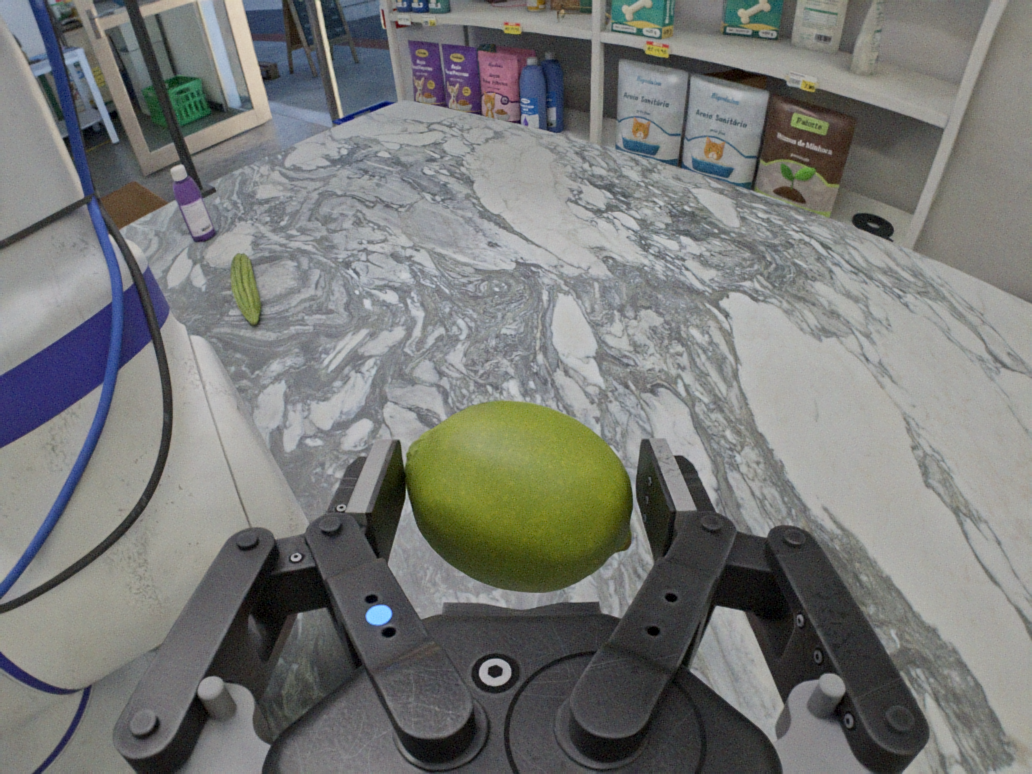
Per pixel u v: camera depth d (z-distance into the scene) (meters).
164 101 0.921
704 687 0.088
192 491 0.252
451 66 1.763
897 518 0.489
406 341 0.701
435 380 0.650
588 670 0.082
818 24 1.178
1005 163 1.144
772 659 0.113
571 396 0.622
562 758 0.077
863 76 1.068
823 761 0.078
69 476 0.205
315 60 4.989
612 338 0.688
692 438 0.573
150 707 0.079
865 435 0.562
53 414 0.197
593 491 0.148
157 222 1.012
